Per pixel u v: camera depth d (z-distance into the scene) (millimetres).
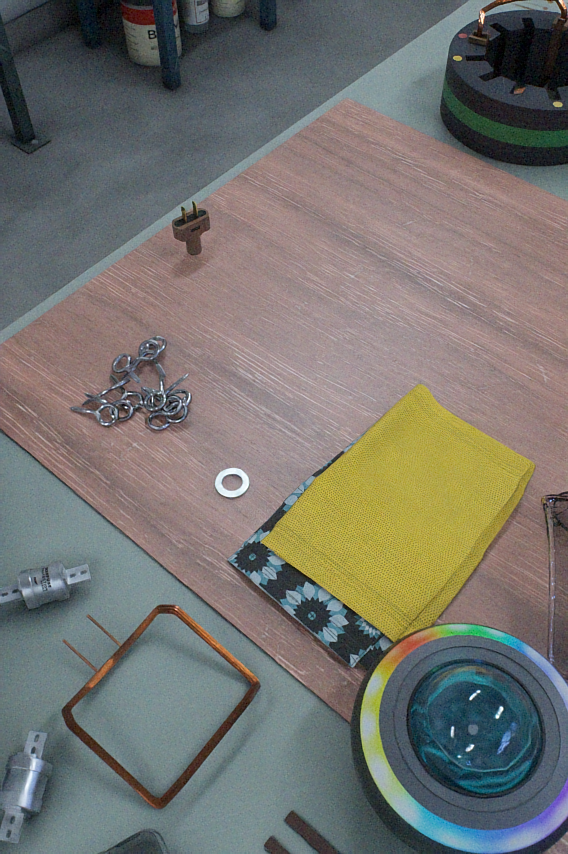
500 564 647
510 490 667
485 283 825
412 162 937
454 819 477
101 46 2729
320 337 787
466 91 914
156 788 559
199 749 573
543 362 764
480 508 661
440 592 625
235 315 805
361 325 795
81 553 662
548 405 736
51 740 578
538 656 537
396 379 756
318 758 568
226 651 599
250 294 821
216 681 600
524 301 809
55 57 2695
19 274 2115
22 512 685
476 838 474
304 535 650
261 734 578
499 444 710
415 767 493
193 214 830
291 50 2695
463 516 657
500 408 735
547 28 969
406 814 485
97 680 594
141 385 757
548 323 792
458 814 478
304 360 771
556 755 496
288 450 713
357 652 601
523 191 905
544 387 748
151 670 606
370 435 687
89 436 725
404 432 701
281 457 709
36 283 2095
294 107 2513
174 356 776
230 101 2536
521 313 800
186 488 692
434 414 720
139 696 595
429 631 549
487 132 923
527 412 732
